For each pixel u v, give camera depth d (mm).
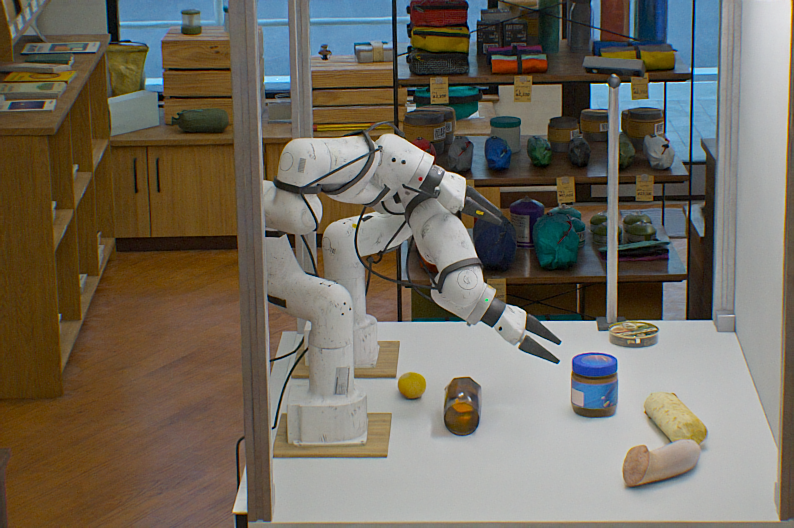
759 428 3929
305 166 3697
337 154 3745
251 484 3534
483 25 6442
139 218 8235
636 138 6551
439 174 3887
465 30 6186
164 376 6917
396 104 6172
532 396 4105
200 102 8333
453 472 3745
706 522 3532
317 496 3652
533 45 6566
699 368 4246
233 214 8241
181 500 5939
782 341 3473
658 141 6343
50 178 7075
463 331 4486
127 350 7170
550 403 4067
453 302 3937
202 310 7574
